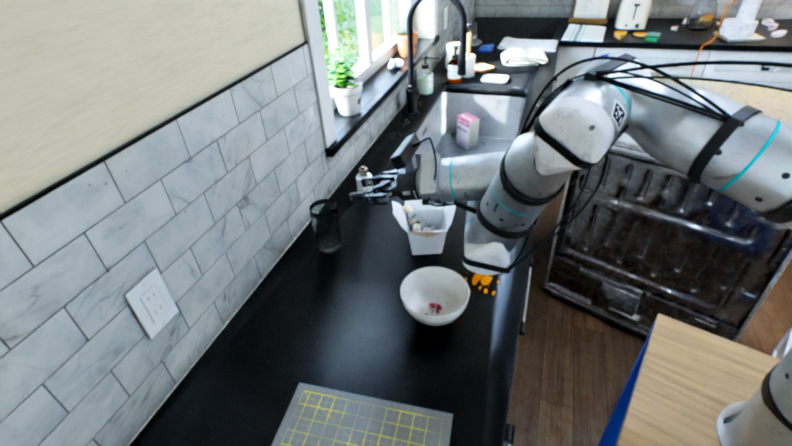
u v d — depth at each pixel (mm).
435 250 1114
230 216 936
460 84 2119
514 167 687
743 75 2400
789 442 577
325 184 1342
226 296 965
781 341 1809
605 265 1884
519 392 1770
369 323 952
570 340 1956
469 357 865
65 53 576
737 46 2317
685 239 1598
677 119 541
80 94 603
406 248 1149
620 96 571
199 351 908
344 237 1205
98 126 635
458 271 1065
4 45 511
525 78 2125
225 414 801
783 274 2188
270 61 994
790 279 2158
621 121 569
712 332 1709
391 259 1117
